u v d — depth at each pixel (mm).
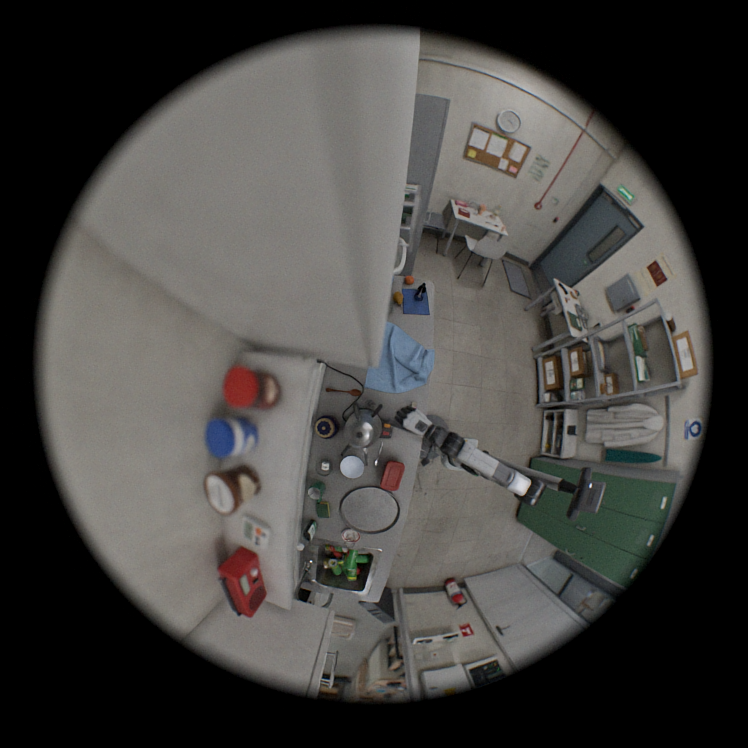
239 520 243
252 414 310
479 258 2328
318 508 735
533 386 1793
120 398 79
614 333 800
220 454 203
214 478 192
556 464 1095
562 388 1494
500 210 1614
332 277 117
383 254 92
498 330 1992
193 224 56
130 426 90
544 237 1636
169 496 128
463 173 1298
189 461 195
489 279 2212
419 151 597
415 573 1218
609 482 416
